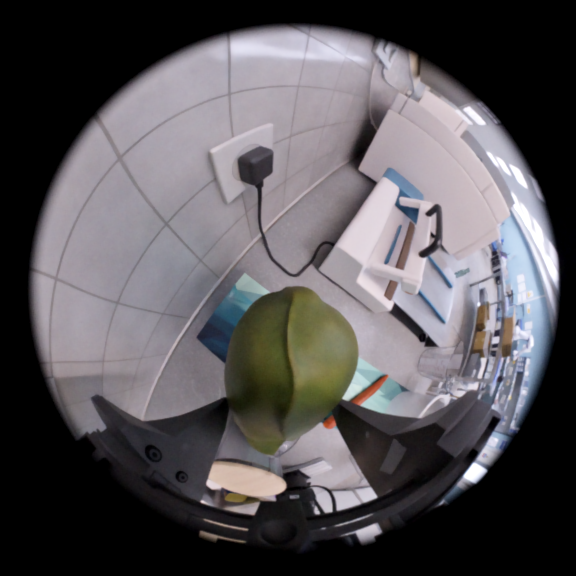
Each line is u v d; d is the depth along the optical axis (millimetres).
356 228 229
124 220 68
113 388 87
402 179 291
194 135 69
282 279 327
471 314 1461
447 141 100
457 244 331
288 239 347
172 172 84
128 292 110
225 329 292
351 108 168
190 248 179
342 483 773
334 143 277
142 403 193
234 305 303
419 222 229
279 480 83
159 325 195
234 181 154
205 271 246
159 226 113
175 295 203
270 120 114
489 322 1562
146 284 135
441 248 413
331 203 383
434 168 216
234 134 102
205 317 295
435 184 256
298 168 262
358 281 269
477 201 155
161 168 70
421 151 204
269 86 57
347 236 225
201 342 280
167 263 154
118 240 71
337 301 329
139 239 96
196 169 105
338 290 334
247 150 127
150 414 208
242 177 150
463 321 1403
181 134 58
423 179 277
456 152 104
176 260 167
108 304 81
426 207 237
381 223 239
